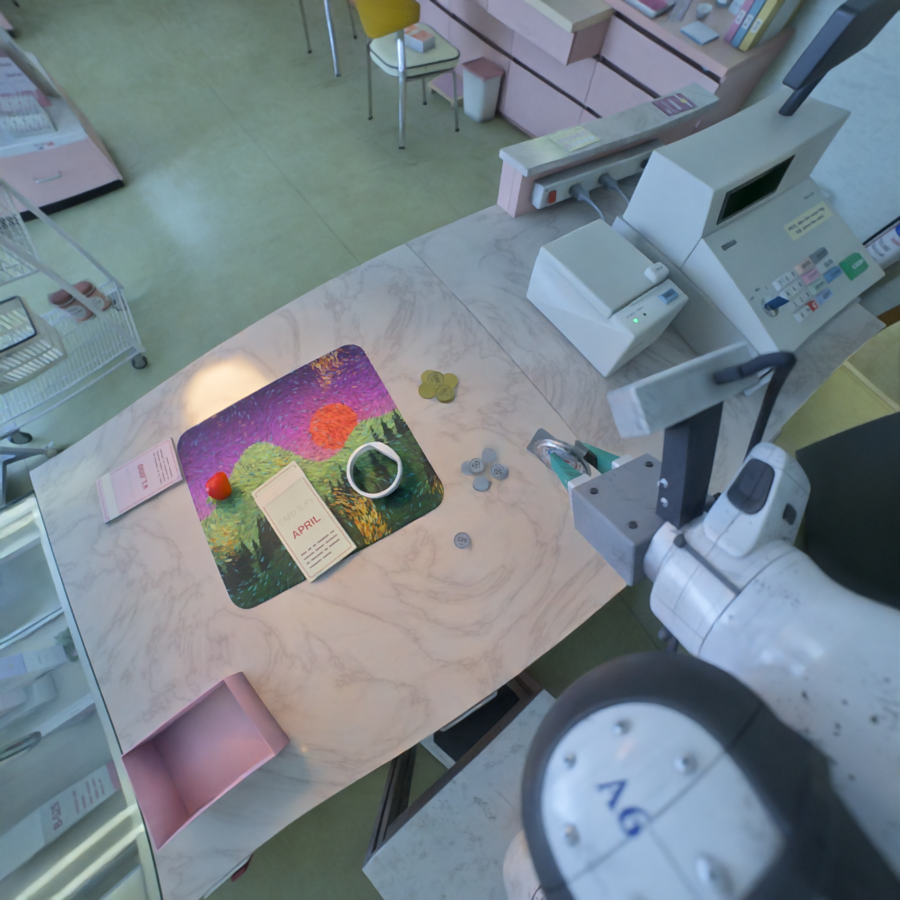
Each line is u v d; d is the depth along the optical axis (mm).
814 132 485
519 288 655
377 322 627
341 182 2024
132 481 532
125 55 2463
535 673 1295
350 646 481
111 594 485
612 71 1557
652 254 581
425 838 494
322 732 445
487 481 548
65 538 507
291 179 2040
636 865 87
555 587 509
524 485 551
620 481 296
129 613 479
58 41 2460
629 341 505
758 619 165
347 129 2212
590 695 129
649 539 245
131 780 378
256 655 472
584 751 111
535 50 1785
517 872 453
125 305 1719
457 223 703
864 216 1399
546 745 124
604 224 557
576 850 96
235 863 394
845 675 133
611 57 1528
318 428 569
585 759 109
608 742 108
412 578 510
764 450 197
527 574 514
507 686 1060
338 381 592
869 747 124
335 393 586
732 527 196
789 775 87
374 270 662
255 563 508
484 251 681
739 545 187
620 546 259
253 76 2436
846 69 1284
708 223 479
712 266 505
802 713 139
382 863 482
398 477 526
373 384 591
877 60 1240
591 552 524
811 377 626
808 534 1344
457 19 2098
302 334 619
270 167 2084
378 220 1917
